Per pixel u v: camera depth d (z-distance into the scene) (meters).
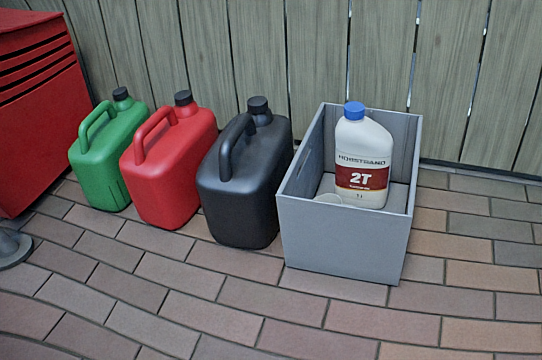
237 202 0.703
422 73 0.857
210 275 0.742
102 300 0.661
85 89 0.957
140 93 1.042
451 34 0.784
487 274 0.764
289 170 0.686
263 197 0.726
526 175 0.992
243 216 0.726
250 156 0.751
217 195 0.701
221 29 0.874
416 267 0.780
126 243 0.789
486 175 1.003
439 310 0.701
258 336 0.654
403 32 0.805
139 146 0.712
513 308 0.698
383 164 0.802
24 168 0.780
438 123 0.929
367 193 0.854
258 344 0.636
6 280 0.671
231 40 0.889
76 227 0.802
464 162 0.984
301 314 0.689
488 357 0.620
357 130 0.764
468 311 0.697
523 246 0.820
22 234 0.769
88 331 0.603
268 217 0.767
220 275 0.744
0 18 0.751
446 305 0.709
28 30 0.737
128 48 0.947
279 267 0.770
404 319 0.687
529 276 0.757
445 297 0.724
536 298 0.713
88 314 0.631
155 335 0.621
